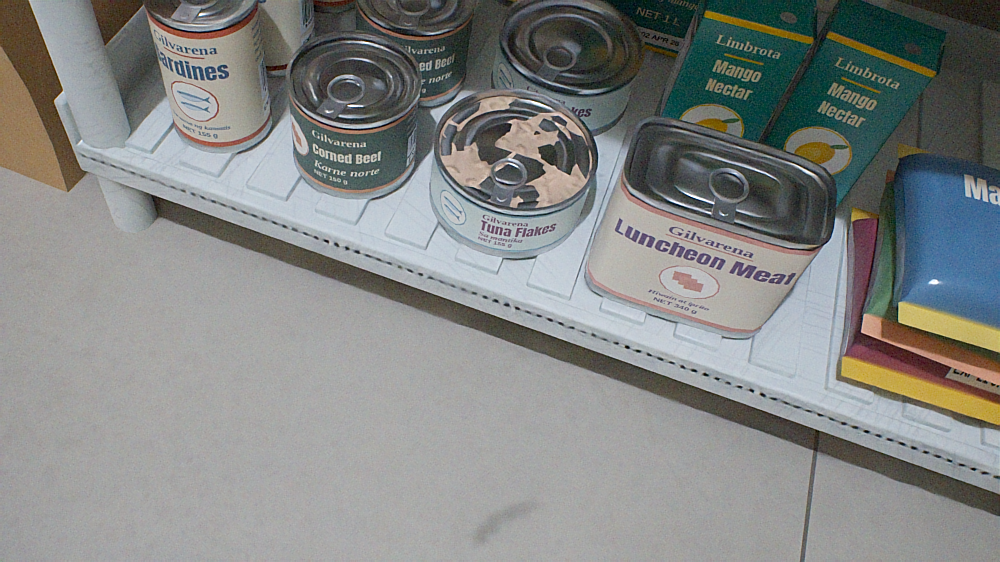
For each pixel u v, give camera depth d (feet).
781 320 1.479
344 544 1.422
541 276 1.471
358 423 1.545
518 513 1.486
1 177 1.754
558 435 1.578
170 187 1.524
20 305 1.597
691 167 1.303
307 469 1.486
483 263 1.472
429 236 1.492
